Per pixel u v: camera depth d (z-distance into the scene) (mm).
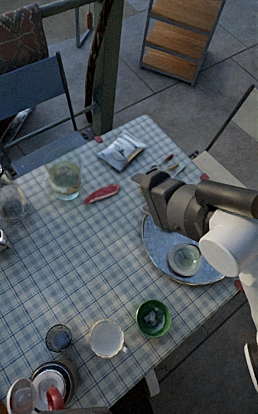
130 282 950
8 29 1130
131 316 904
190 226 450
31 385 562
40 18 1174
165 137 1233
